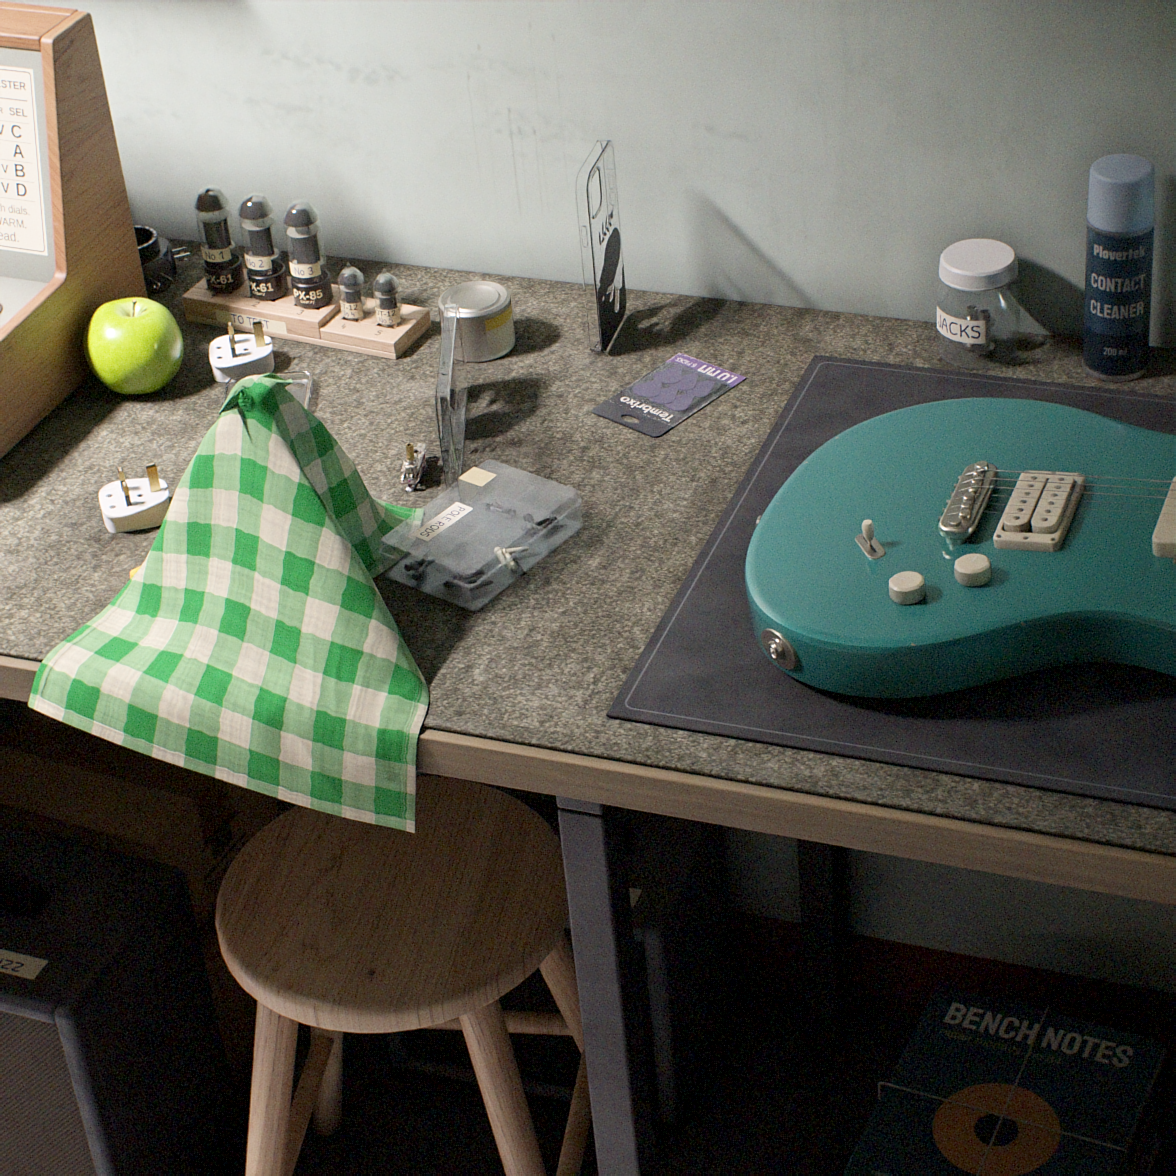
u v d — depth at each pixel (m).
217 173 2.358
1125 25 1.986
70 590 1.959
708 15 2.102
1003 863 1.674
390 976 2.103
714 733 1.758
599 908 1.885
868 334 2.174
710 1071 2.615
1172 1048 2.544
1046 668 1.786
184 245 2.398
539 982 2.499
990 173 2.093
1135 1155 2.386
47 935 2.309
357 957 2.126
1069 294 2.129
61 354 2.156
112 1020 2.292
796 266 2.203
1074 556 1.777
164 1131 2.411
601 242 2.139
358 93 2.259
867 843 1.704
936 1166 2.316
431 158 2.270
